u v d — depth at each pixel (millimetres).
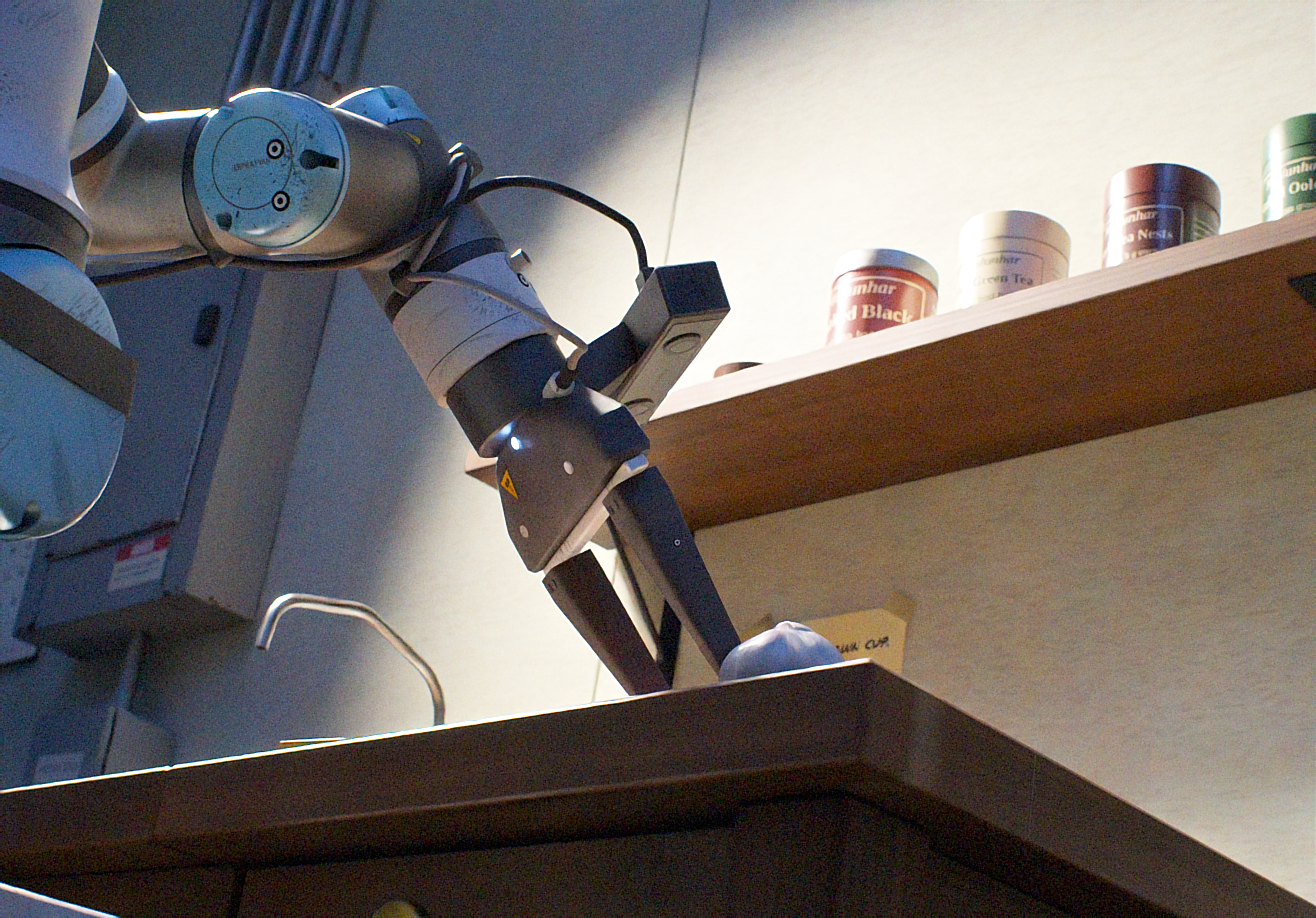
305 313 2236
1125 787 1327
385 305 930
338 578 2038
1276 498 1336
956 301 1436
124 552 2167
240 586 2105
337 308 2250
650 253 1905
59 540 2271
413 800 758
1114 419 1421
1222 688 1306
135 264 2420
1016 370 1379
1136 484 1420
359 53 2462
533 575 1831
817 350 1436
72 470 640
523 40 2214
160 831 867
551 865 744
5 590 2513
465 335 906
